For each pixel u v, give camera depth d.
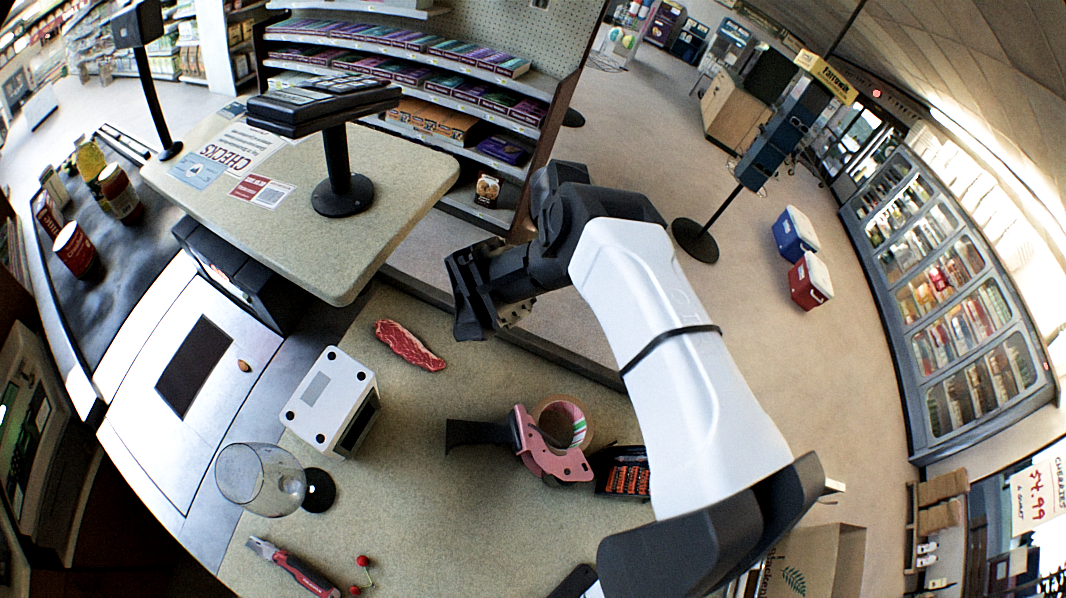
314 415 0.322
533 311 1.710
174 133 1.611
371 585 0.348
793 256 2.807
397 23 1.264
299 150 0.424
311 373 0.343
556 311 1.748
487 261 0.366
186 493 0.299
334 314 0.538
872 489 1.752
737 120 3.473
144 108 1.645
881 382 2.524
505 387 0.565
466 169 1.893
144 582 0.363
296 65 1.289
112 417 0.274
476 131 1.577
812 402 1.991
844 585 0.486
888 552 1.461
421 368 0.540
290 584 0.304
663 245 0.218
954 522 1.130
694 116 4.332
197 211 0.317
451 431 0.461
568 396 0.526
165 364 0.373
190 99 1.875
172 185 0.319
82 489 0.221
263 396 0.429
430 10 1.079
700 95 5.115
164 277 0.438
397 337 0.543
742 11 5.734
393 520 0.409
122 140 0.498
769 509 0.135
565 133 2.755
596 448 0.552
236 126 0.417
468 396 0.539
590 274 0.228
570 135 2.759
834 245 3.779
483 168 1.899
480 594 0.385
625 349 0.199
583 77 3.796
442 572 0.389
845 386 2.232
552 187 0.319
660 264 0.202
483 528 0.440
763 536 0.135
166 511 0.264
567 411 0.547
